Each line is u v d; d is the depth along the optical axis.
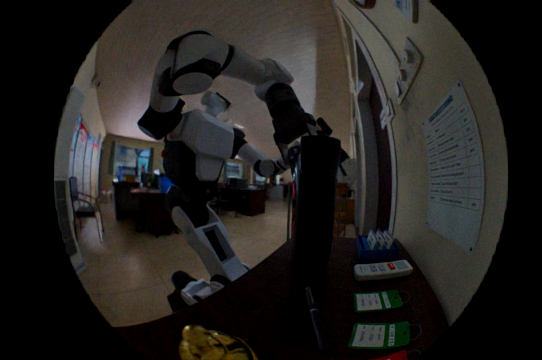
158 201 1.565
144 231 1.487
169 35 0.736
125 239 0.984
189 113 0.377
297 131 0.330
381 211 1.140
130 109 1.968
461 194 0.089
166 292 0.580
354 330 0.087
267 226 2.833
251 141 6.214
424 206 0.232
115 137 3.021
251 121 4.040
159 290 0.558
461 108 0.063
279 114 0.324
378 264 0.221
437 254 0.125
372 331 0.071
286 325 0.120
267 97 0.332
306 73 1.953
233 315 0.131
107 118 1.676
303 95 2.648
